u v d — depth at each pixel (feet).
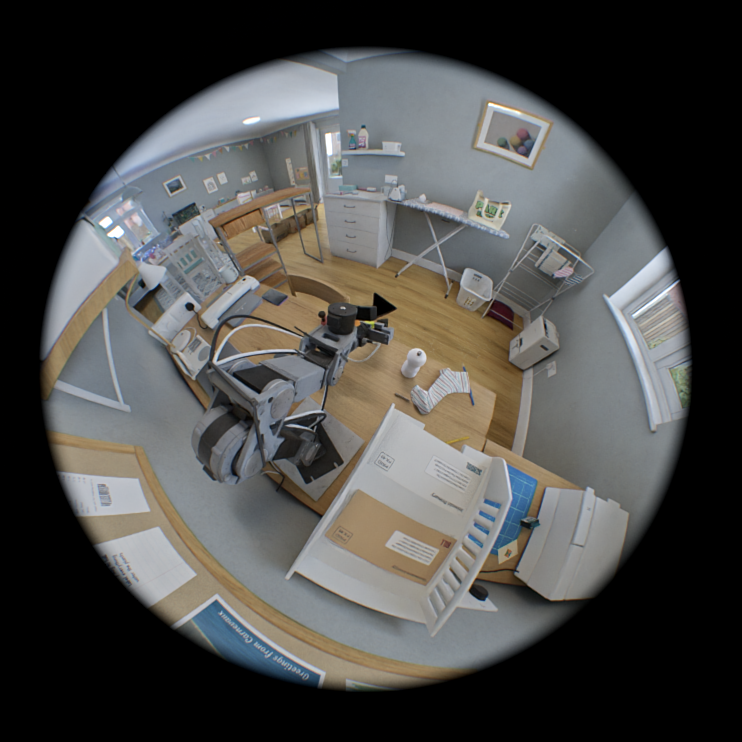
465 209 3.970
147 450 0.545
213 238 9.986
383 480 0.868
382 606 0.429
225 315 2.177
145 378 1.022
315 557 0.646
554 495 1.029
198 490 0.655
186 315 2.175
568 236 2.548
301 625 0.242
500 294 5.720
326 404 1.708
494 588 0.755
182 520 0.383
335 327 0.974
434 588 0.519
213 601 0.179
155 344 1.816
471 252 5.130
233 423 0.462
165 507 0.364
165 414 0.957
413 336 5.053
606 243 1.633
